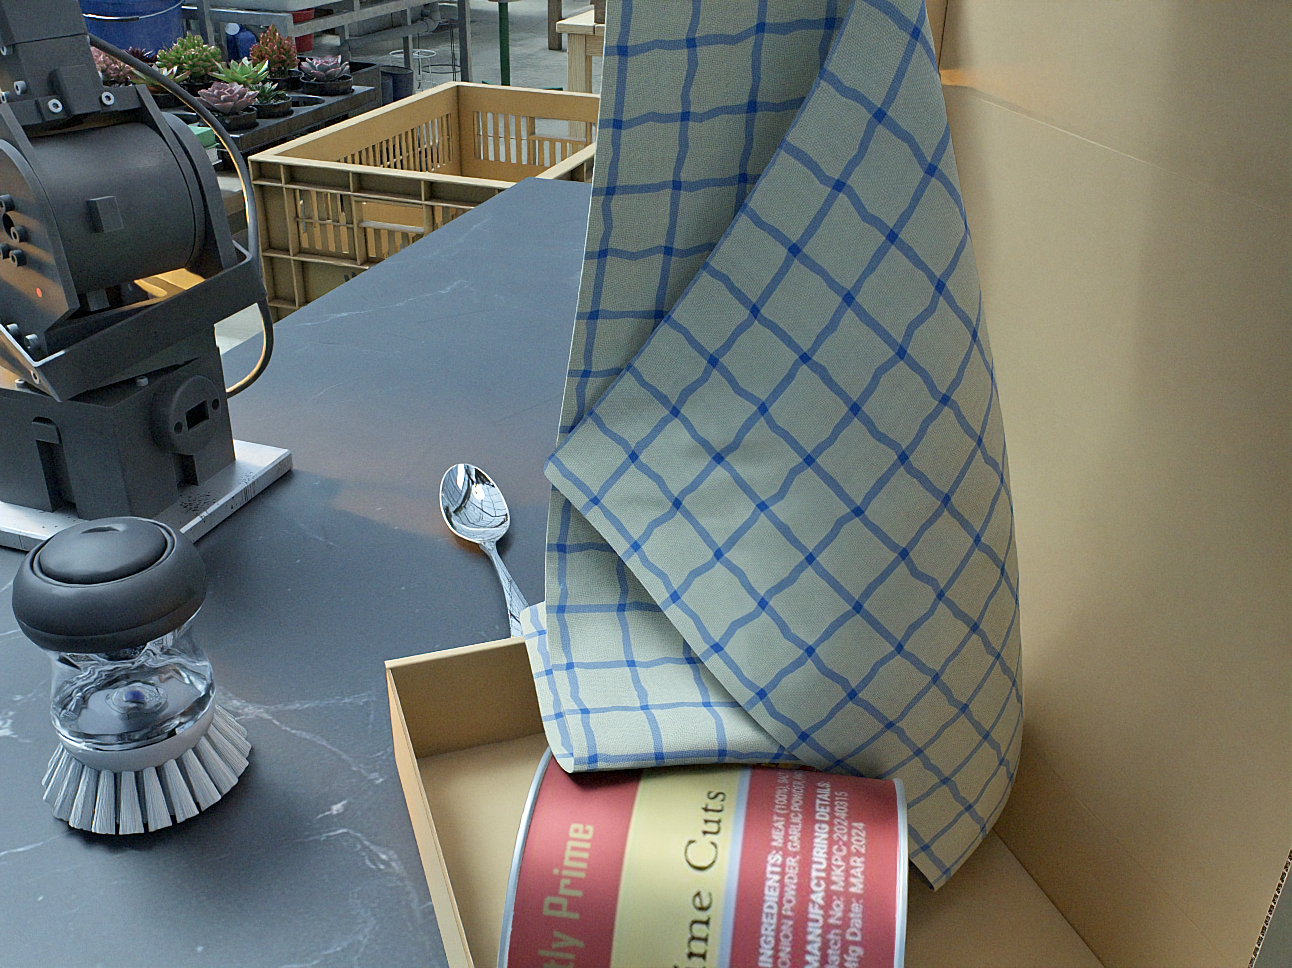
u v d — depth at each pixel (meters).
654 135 0.322
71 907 0.426
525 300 0.959
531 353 0.866
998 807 0.414
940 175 0.313
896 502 0.339
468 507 0.670
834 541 0.343
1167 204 0.333
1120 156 0.348
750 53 0.319
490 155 4.820
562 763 0.348
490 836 0.454
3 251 0.561
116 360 0.590
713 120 0.326
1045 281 0.386
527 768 0.485
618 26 0.301
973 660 0.368
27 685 0.532
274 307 1.584
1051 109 0.373
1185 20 0.318
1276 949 0.277
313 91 1.797
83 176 0.546
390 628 0.574
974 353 0.333
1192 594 0.344
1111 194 0.353
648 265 0.344
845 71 0.308
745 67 0.321
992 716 0.384
